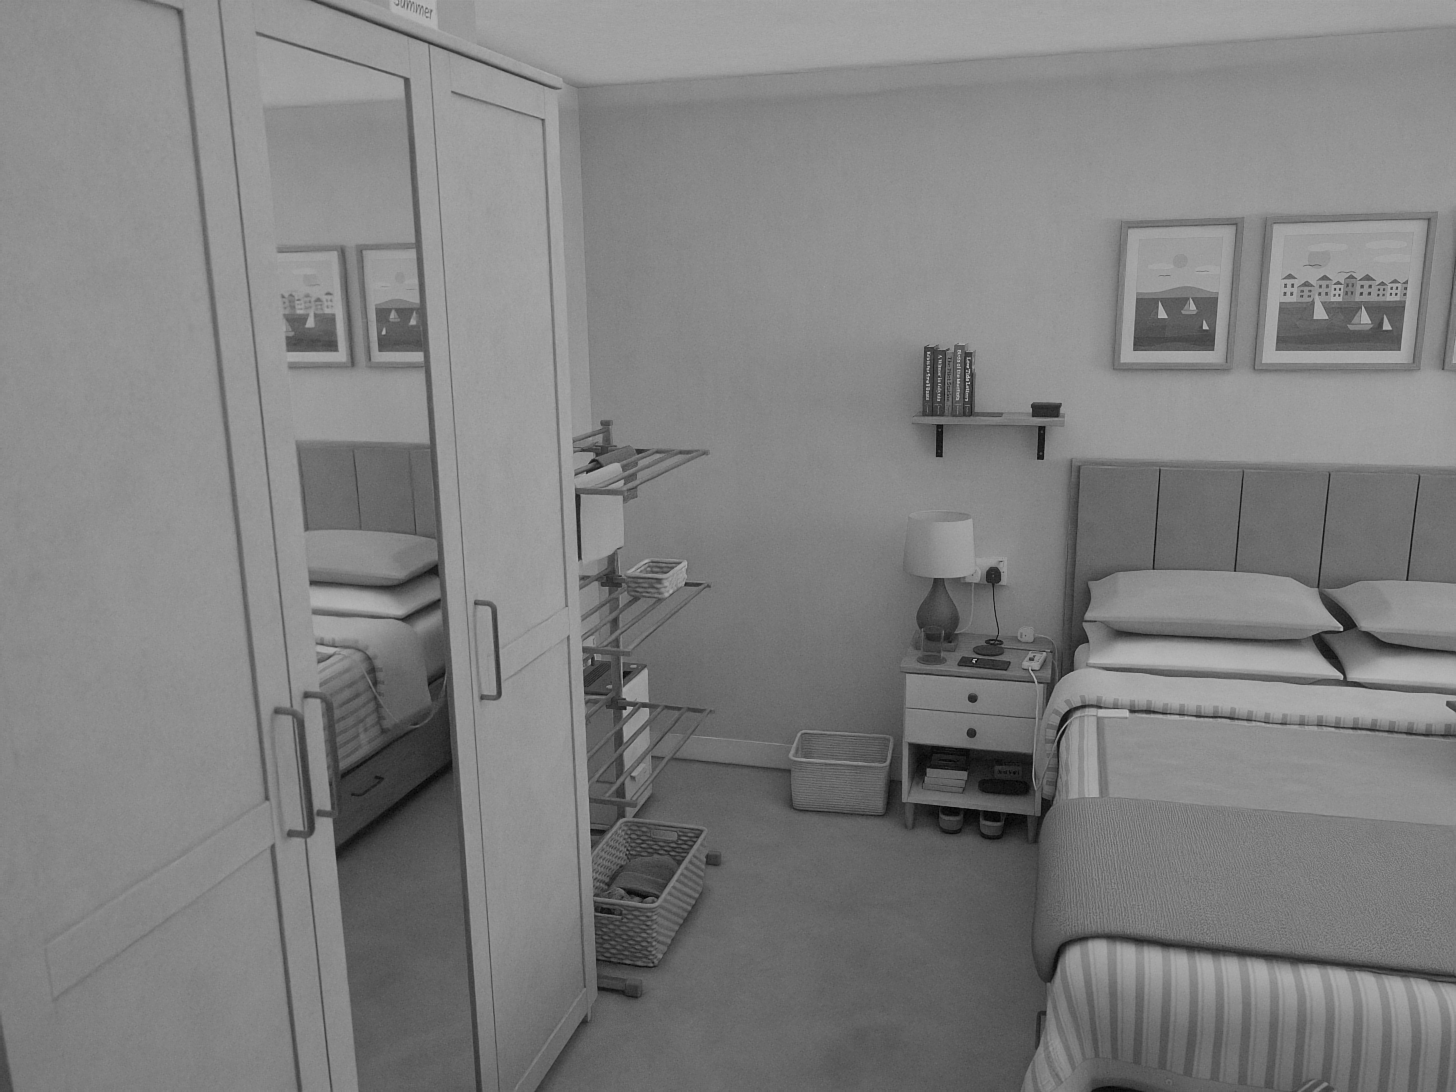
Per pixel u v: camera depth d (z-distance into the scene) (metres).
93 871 1.303
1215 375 3.553
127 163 1.303
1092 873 2.164
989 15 2.949
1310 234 3.387
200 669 1.451
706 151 3.841
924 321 3.761
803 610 4.090
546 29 3.019
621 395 4.108
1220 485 3.542
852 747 4.063
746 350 3.947
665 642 4.266
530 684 2.369
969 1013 2.804
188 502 1.418
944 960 3.025
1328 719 2.902
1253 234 3.442
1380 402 3.443
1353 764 2.671
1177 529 3.606
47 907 1.245
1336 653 3.367
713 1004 2.857
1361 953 1.899
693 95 3.813
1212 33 3.216
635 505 4.183
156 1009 1.406
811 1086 2.559
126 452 1.321
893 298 3.773
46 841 1.240
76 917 1.283
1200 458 3.616
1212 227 3.455
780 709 4.195
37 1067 1.233
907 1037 2.719
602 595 4.297
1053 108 3.520
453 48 1.939
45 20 1.192
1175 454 3.634
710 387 4.010
